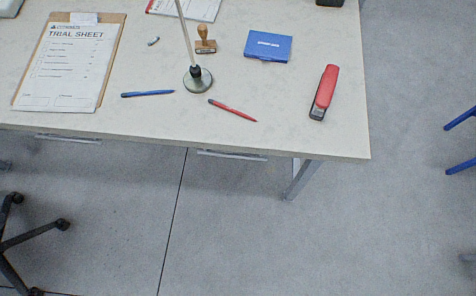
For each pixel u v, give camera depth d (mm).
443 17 1860
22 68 706
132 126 638
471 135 1510
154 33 752
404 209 1351
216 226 1321
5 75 698
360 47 730
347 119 644
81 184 1406
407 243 1289
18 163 1452
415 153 1468
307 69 702
